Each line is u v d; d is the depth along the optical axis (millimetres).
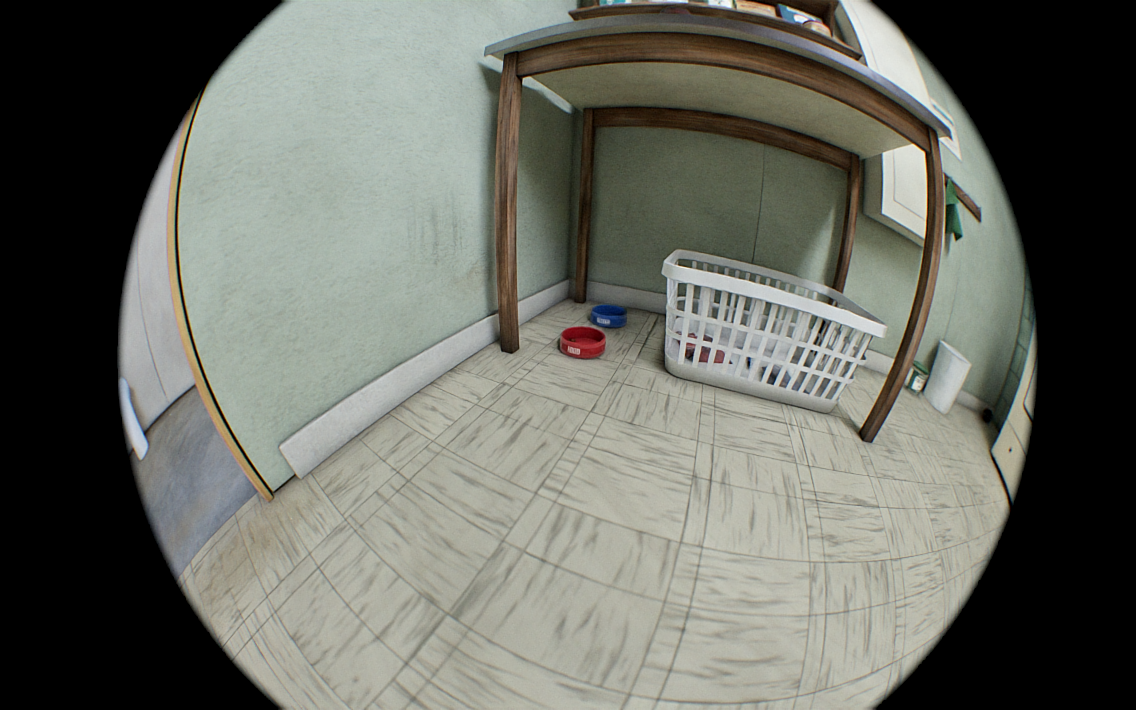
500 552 316
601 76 566
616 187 1027
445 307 660
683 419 580
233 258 174
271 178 189
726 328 955
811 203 728
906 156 311
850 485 364
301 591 162
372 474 391
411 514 343
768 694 97
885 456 402
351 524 296
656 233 1049
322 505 305
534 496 405
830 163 575
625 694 148
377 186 389
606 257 1176
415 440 481
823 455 452
